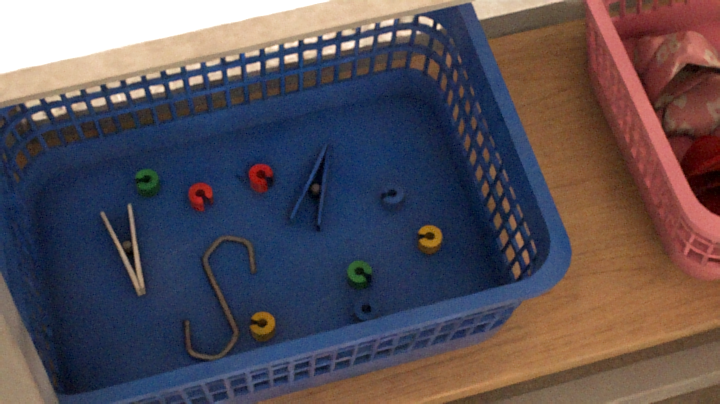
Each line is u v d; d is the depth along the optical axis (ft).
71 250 3.183
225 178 3.285
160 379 2.656
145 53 1.418
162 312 3.109
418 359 3.074
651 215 3.250
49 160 3.240
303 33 1.469
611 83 3.242
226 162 3.307
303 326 3.098
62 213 3.230
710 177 3.238
